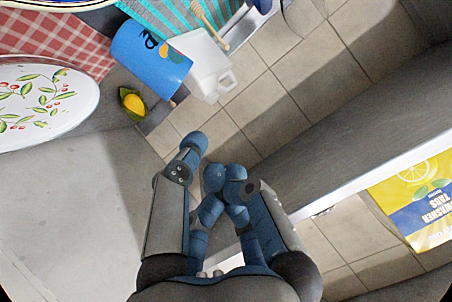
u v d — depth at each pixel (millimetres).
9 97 244
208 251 347
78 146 451
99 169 458
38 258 284
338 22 491
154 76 268
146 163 610
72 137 453
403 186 274
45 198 337
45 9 165
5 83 224
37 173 351
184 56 287
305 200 278
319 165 336
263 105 581
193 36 385
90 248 343
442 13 390
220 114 615
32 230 298
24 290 287
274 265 82
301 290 71
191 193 713
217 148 647
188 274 122
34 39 208
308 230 650
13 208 296
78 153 440
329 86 531
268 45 538
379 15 471
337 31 496
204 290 70
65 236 326
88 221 368
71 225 342
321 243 652
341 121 436
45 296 277
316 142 432
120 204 445
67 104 327
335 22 492
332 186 263
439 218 276
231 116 610
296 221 277
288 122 577
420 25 451
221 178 152
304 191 300
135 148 612
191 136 154
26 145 324
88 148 470
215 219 151
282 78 551
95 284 318
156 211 92
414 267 606
